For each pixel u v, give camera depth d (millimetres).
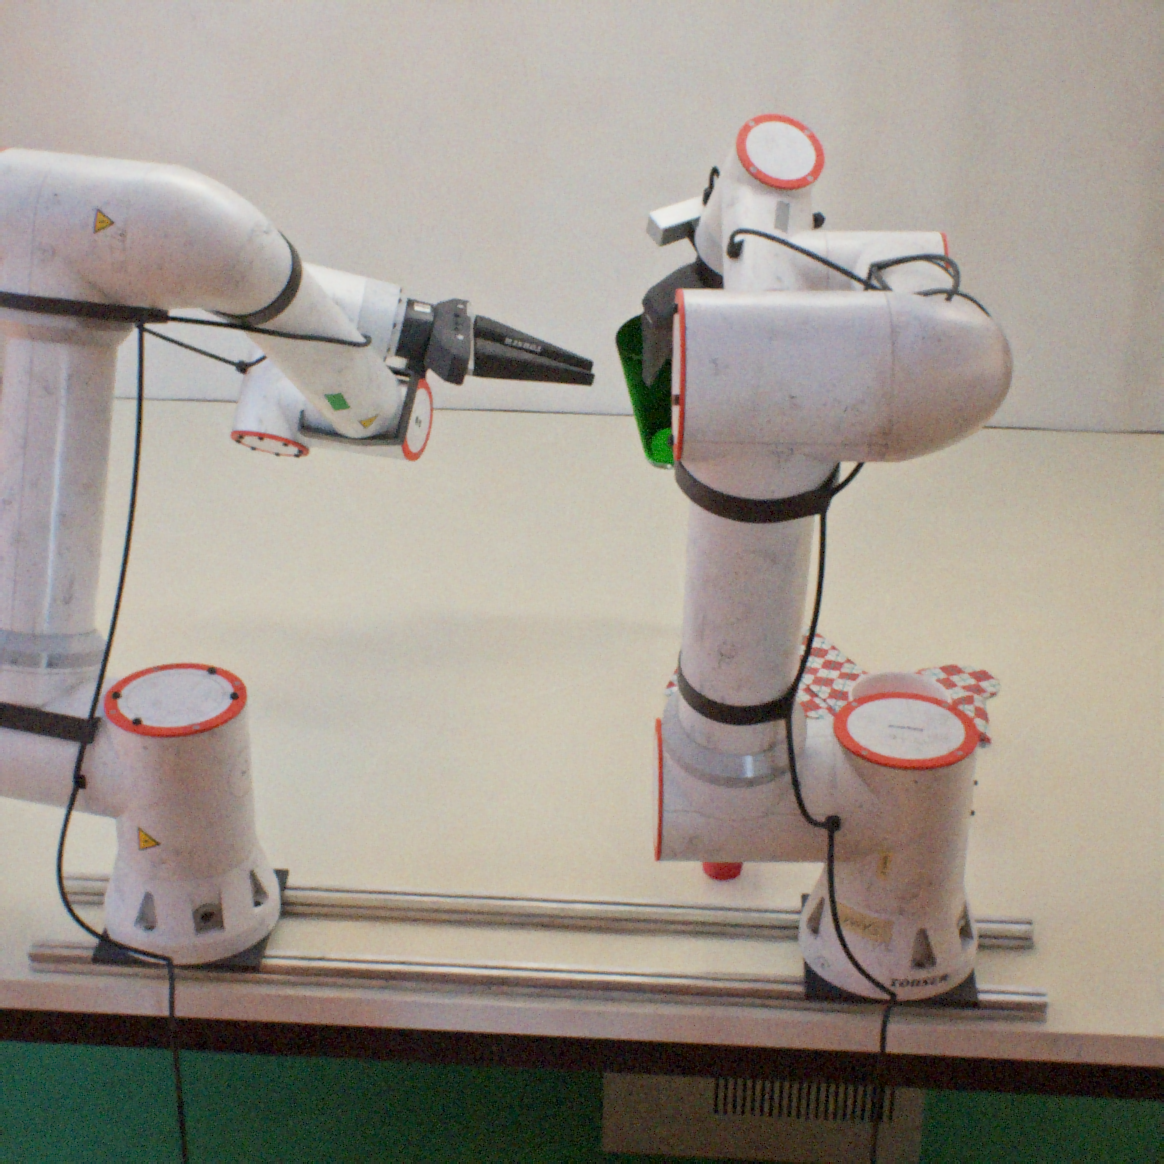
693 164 2810
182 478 2768
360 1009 1845
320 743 2201
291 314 1840
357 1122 2494
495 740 2208
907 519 2677
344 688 2299
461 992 1845
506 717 2249
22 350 1787
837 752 1752
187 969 1857
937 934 1793
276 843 2041
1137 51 2702
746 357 1451
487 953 1894
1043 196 2794
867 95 2751
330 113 2807
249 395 2139
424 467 2804
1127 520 2680
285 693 2289
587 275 2881
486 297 2905
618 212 2840
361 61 2775
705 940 1913
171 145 2844
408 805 2101
